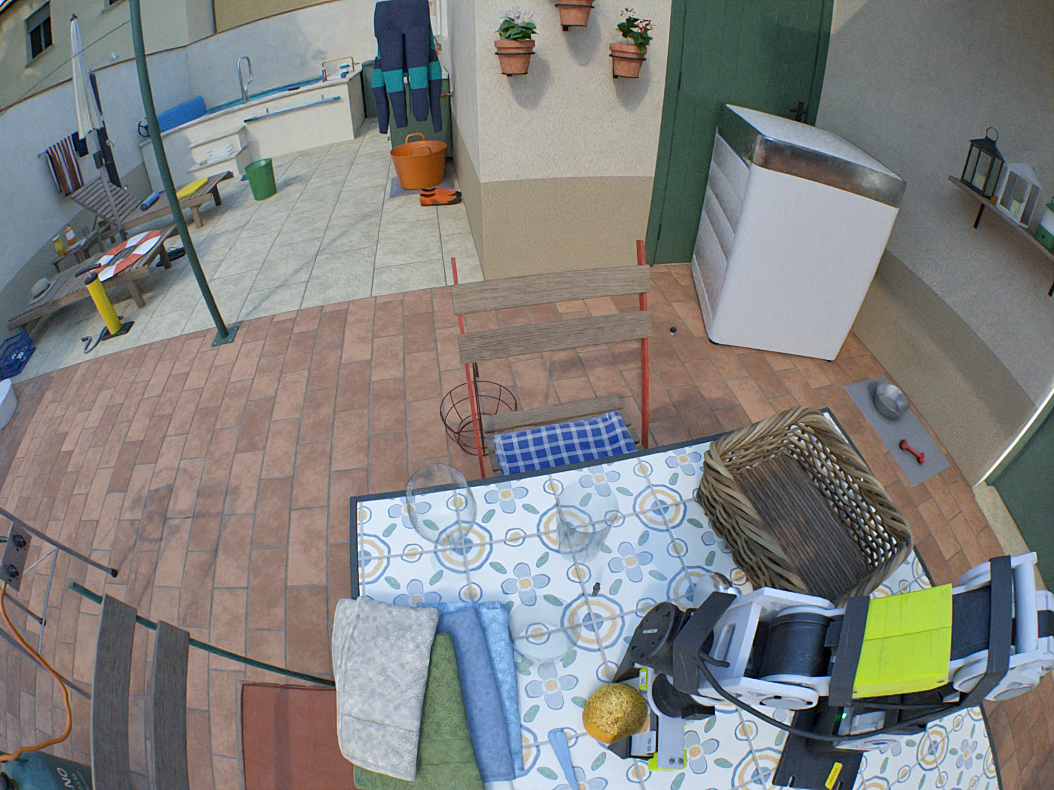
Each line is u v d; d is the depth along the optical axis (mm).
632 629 500
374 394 1806
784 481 639
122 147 3502
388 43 2230
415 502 631
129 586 1098
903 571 506
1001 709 627
